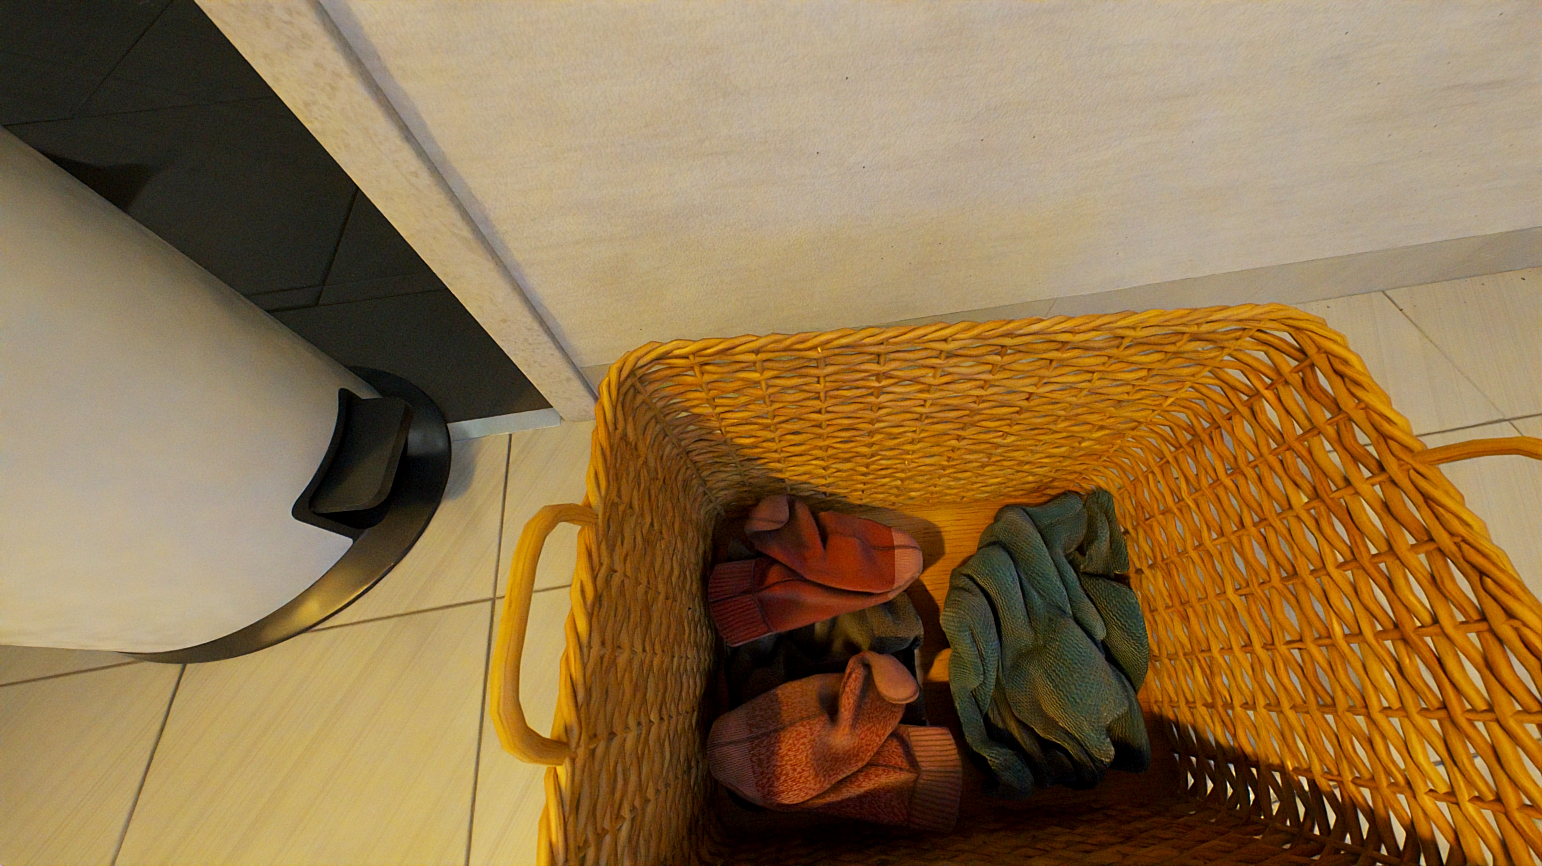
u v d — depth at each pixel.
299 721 0.430
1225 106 0.366
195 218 0.737
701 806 0.354
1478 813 0.228
